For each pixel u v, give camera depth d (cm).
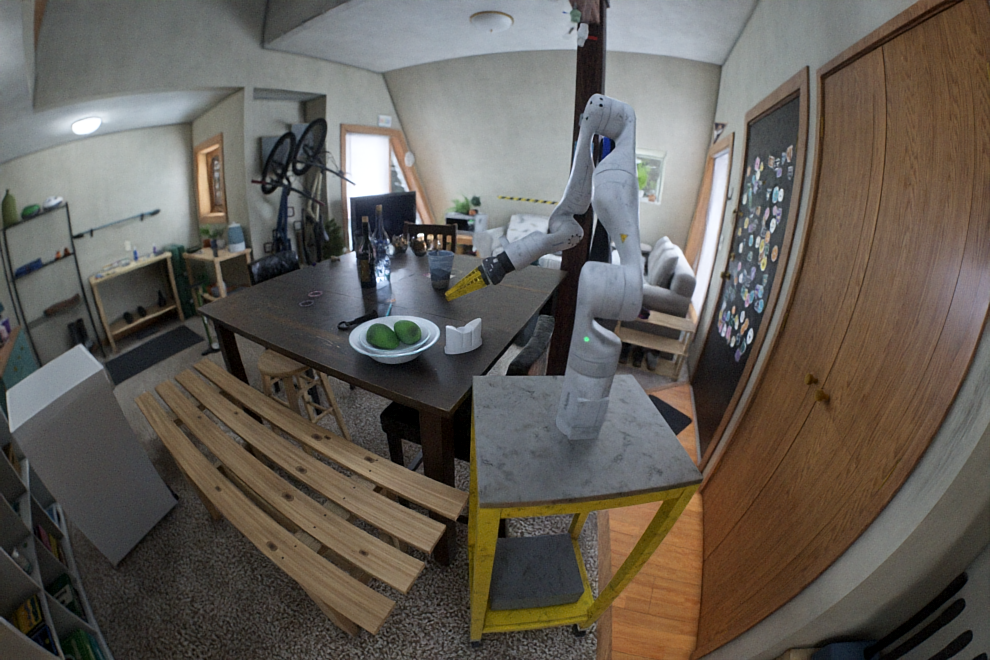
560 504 51.8
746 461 112.7
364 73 342.7
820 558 44.7
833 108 60.7
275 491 81.0
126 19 87.2
